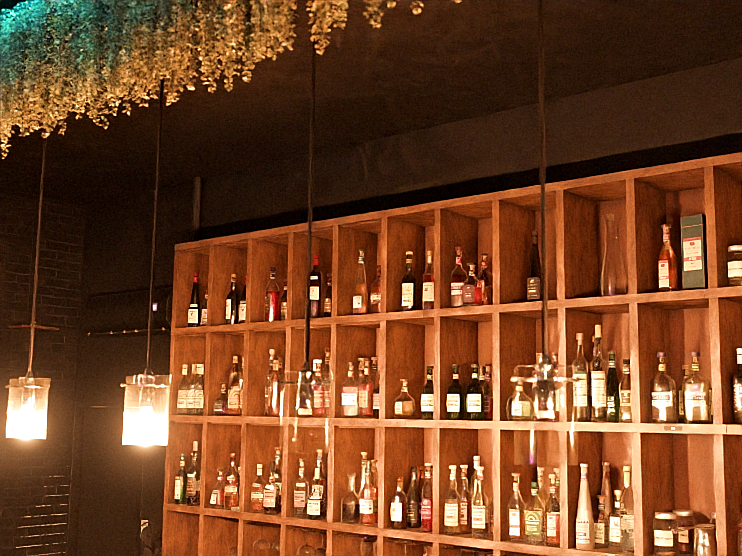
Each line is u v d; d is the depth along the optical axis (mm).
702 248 3926
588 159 4661
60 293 7242
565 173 4735
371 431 5247
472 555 4707
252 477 5461
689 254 3966
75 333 7314
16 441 6867
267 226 6097
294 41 4129
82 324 6967
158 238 6826
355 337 5209
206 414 5691
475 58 4294
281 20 2180
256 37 2095
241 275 5988
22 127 2904
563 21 3876
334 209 5732
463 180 5137
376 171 5550
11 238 6968
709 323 4131
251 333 5549
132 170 6378
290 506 5201
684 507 4105
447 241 4763
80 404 7190
